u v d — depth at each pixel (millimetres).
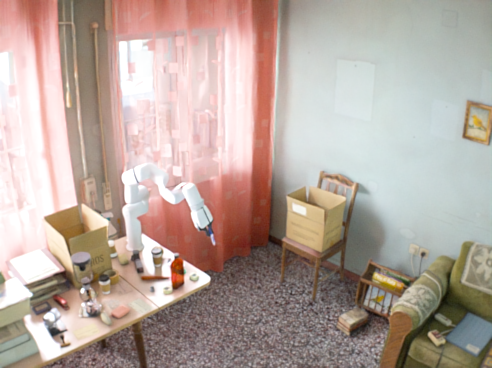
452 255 2998
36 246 2557
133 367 2790
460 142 2745
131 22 2659
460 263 2602
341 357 2880
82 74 2692
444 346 2316
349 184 3552
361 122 3307
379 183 3336
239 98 3524
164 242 3312
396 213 3288
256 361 2876
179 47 3195
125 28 2667
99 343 2994
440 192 2960
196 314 3358
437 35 2640
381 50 2998
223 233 3909
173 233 3487
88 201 2945
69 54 2582
